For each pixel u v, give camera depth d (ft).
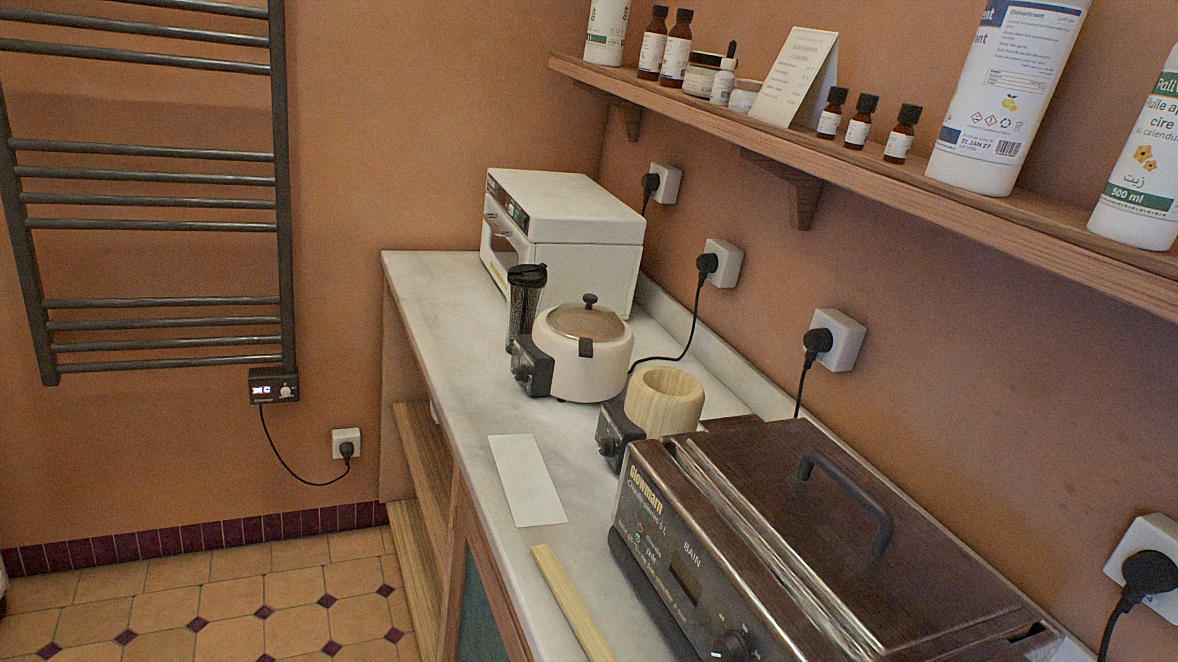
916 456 3.028
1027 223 1.887
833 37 2.929
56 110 4.262
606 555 2.770
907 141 2.573
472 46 5.005
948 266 2.844
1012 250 1.929
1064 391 2.439
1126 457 2.264
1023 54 2.059
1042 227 1.850
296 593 5.859
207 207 4.558
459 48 4.978
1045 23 2.014
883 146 3.061
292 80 4.673
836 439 3.404
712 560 2.099
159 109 4.464
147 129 4.490
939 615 1.916
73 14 3.859
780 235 3.788
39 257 4.594
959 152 2.232
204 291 5.094
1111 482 2.309
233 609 5.622
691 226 4.594
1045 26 2.016
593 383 3.701
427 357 4.003
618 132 5.492
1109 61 2.261
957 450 2.841
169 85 4.423
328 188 5.089
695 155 4.512
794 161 2.723
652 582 2.439
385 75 4.877
